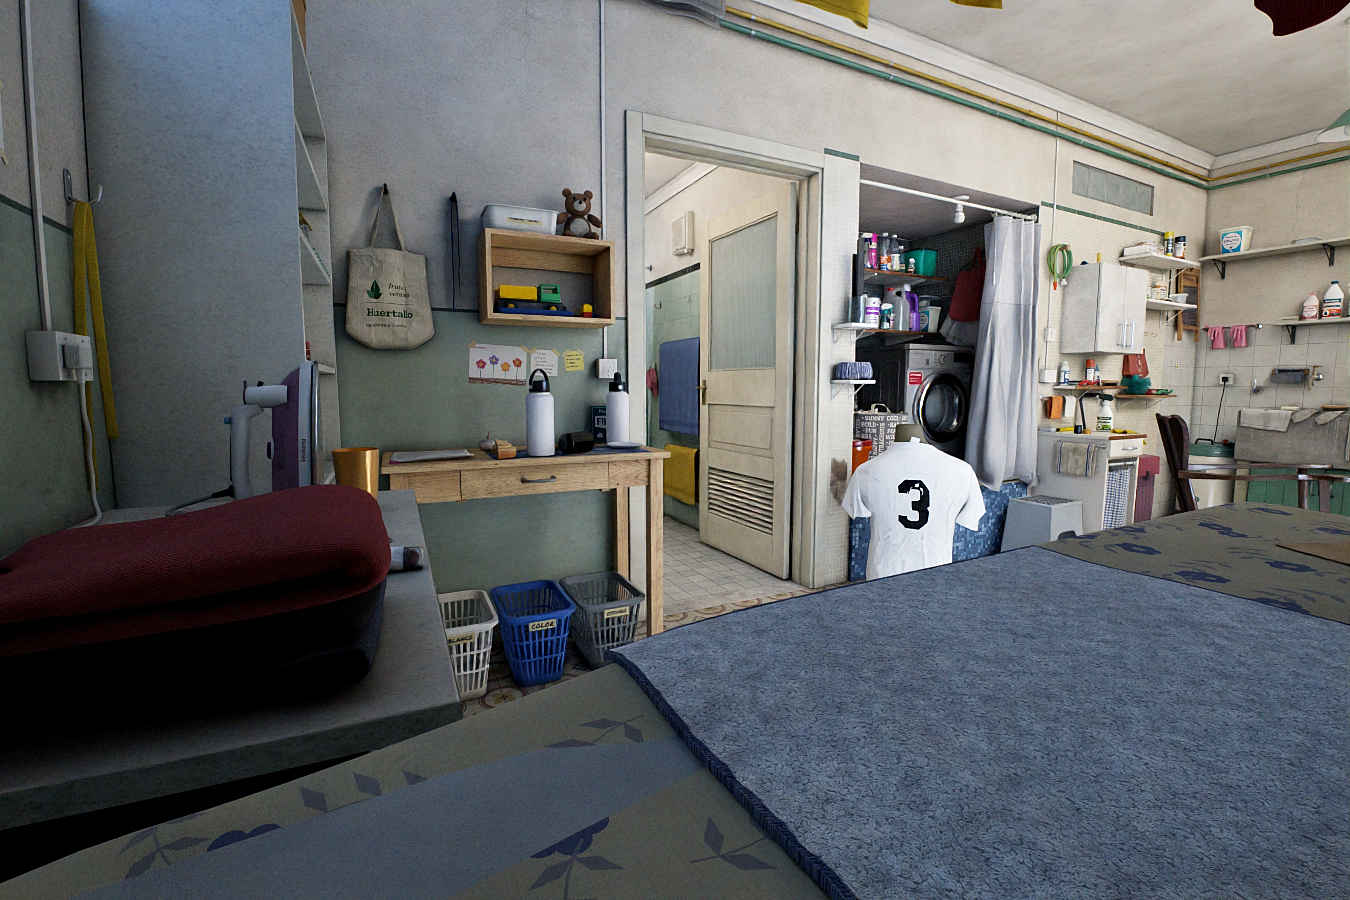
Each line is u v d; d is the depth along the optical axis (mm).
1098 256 3750
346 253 1964
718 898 164
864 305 3893
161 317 1131
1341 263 3790
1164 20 2715
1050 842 173
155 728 384
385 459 1843
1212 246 4435
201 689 390
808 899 163
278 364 1227
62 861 172
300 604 402
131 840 181
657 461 2084
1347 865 162
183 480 1172
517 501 2302
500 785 214
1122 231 3957
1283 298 4075
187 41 1103
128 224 1093
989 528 3576
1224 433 4433
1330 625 333
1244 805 190
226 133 1147
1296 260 3998
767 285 3313
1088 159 3715
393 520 1004
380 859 178
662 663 297
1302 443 3658
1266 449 3825
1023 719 244
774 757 223
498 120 2135
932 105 3070
